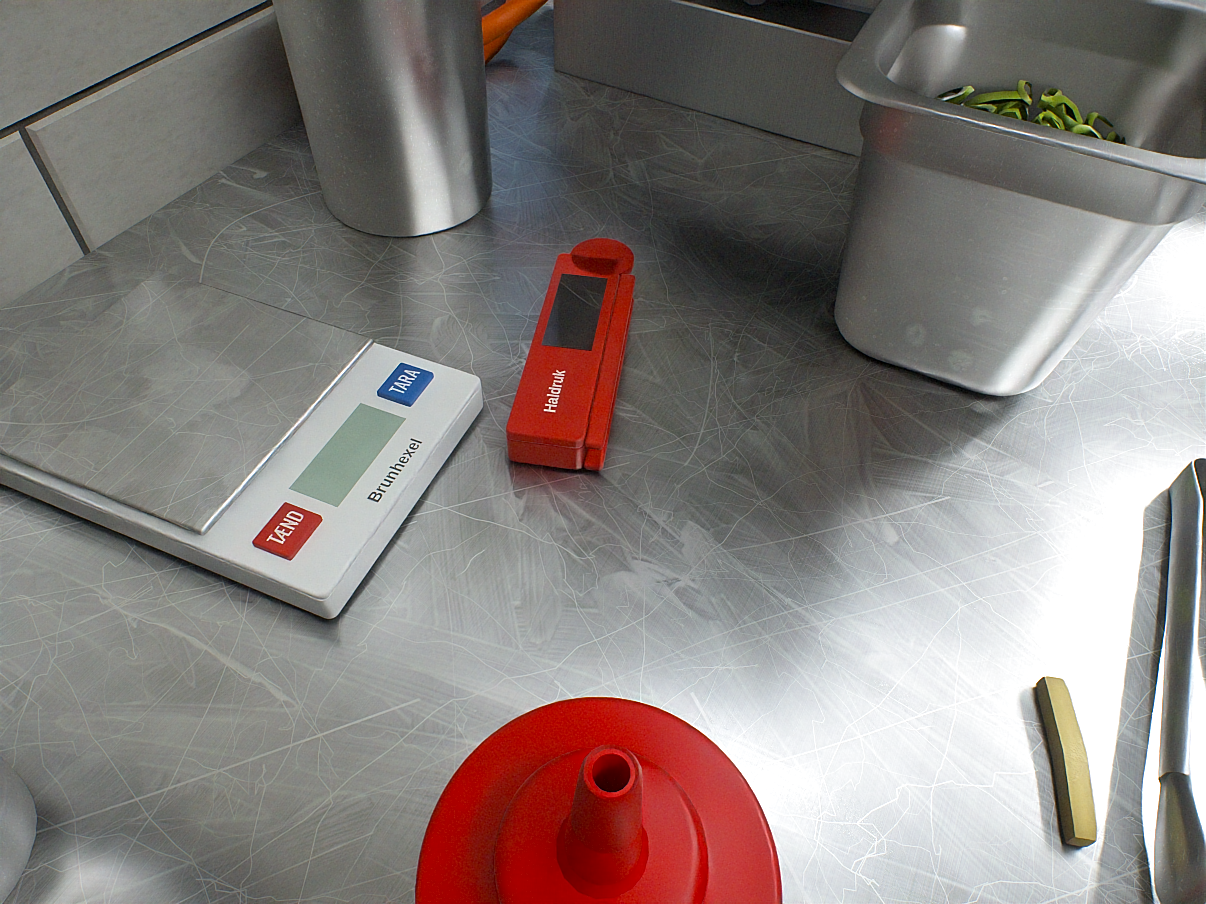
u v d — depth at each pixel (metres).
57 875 0.267
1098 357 0.446
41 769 0.289
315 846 0.275
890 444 0.400
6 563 0.342
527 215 0.515
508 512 0.367
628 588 0.343
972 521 0.371
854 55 0.337
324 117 0.445
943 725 0.309
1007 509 0.376
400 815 0.283
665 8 0.567
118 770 0.289
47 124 0.442
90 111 0.460
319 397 0.371
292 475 0.350
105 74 0.459
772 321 0.457
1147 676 0.325
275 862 0.272
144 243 0.485
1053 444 0.403
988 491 0.383
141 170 0.501
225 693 0.309
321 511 0.338
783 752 0.301
